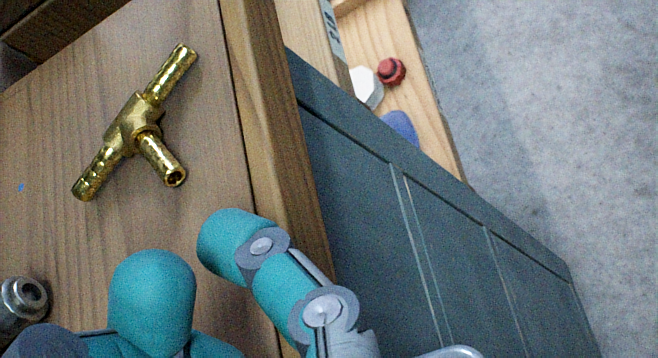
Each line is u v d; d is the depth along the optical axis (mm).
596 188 1053
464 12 1276
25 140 329
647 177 1017
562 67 1140
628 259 999
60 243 292
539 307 676
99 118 302
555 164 1099
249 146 248
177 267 154
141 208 270
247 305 227
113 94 302
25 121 334
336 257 319
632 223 1010
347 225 345
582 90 1110
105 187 286
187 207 256
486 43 1232
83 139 304
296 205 242
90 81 314
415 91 905
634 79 1069
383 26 966
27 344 130
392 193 427
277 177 239
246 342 223
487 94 1201
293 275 161
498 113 1179
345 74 609
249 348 222
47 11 365
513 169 1135
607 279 1006
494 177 1149
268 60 273
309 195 255
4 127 343
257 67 261
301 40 619
